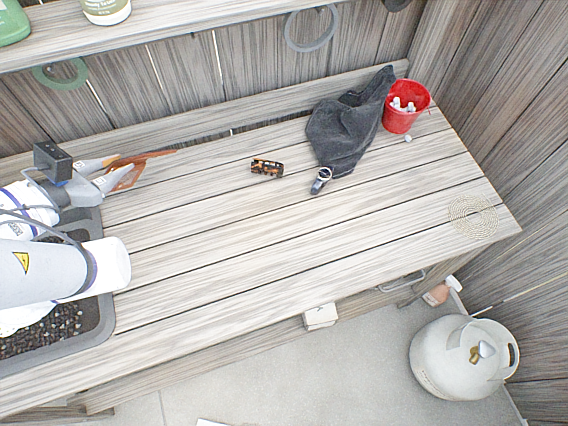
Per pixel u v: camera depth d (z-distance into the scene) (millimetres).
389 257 877
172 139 988
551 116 972
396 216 927
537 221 1118
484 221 928
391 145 1035
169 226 898
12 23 521
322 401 1504
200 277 843
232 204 930
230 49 883
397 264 870
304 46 831
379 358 1585
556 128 969
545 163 1031
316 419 1474
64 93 829
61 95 830
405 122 988
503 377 1168
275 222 910
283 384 1529
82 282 585
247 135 1028
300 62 995
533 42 955
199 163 982
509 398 1527
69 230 934
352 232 904
